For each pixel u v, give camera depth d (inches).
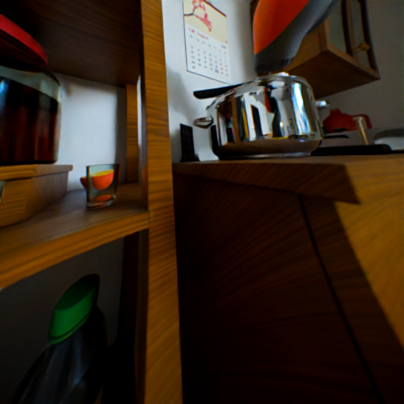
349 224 4.19
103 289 13.94
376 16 45.58
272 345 5.83
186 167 10.49
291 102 9.69
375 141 18.84
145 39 7.27
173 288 5.85
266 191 5.55
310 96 10.29
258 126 9.87
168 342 5.54
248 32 37.00
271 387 6.06
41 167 7.11
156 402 5.22
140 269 15.56
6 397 11.57
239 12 36.06
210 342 8.87
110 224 5.15
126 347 12.80
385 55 43.52
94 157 15.10
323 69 30.70
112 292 14.23
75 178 14.05
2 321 11.55
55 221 5.91
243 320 6.80
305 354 5.04
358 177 3.75
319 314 4.61
